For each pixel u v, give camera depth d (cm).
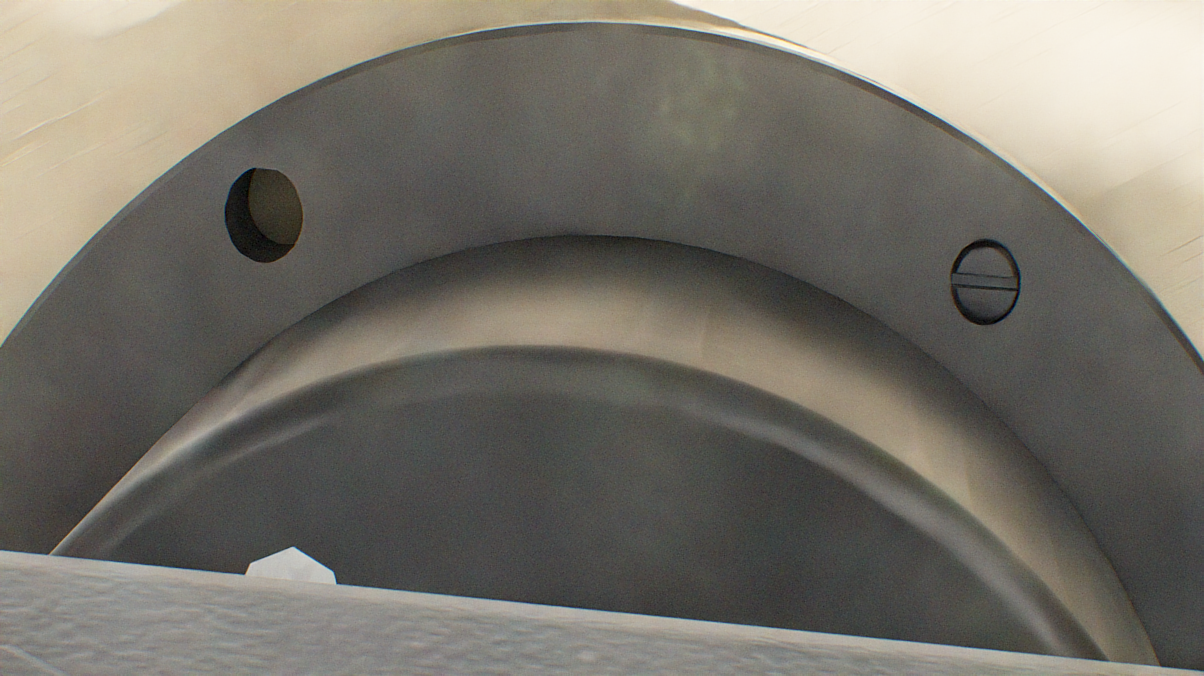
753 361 15.9
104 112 19.9
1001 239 18.7
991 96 19.5
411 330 16.2
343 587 6.7
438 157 18.9
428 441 15.4
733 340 16.3
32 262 20.1
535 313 16.3
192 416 17.2
